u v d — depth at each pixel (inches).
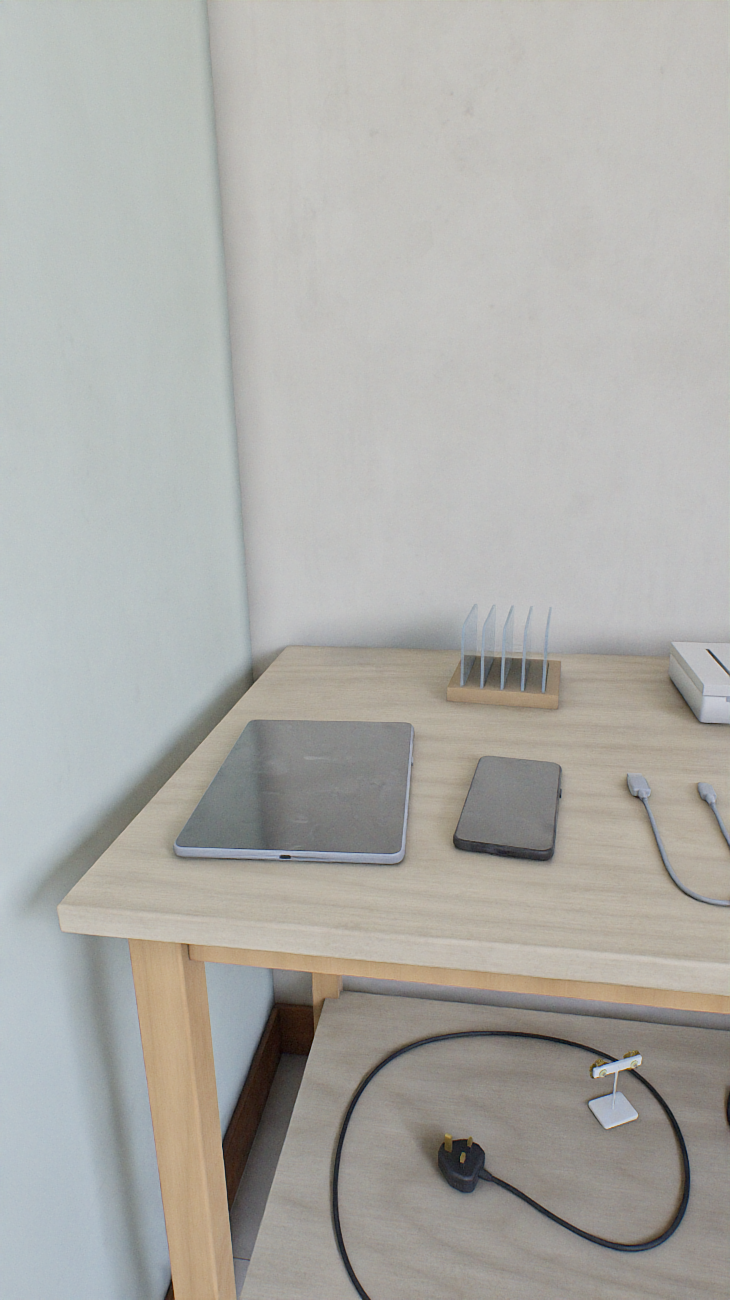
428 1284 30.57
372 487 39.28
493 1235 32.33
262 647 43.01
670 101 32.36
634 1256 31.47
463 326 36.27
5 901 21.51
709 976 17.30
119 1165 29.10
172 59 30.55
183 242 32.12
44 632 22.94
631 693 33.72
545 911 19.11
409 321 36.58
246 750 27.72
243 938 19.06
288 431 39.08
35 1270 23.72
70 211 23.64
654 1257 31.42
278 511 40.45
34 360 22.02
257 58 34.25
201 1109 23.09
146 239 28.76
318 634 42.24
